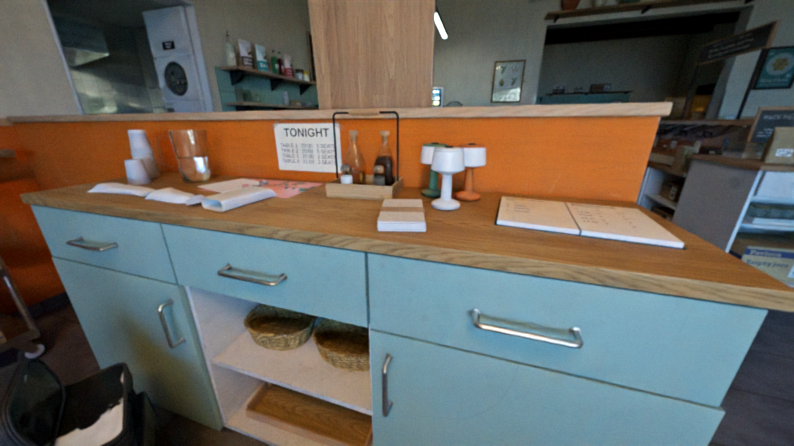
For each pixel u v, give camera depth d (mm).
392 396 644
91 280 910
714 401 430
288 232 582
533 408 536
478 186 868
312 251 585
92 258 866
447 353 558
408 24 884
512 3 4323
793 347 1411
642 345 437
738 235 1950
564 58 7488
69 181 1535
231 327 952
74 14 4500
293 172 1064
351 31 943
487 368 540
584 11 3933
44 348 1389
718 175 1908
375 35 924
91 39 4025
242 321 997
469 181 761
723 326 395
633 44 6981
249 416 983
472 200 754
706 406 438
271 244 615
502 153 818
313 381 814
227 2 2706
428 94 939
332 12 940
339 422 964
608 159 743
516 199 737
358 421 967
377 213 668
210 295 862
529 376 517
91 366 1330
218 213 676
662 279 395
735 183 1778
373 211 683
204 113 1093
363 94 1006
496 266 465
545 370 504
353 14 922
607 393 480
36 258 1664
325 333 959
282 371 848
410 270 526
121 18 4714
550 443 548
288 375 834
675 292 395
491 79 4721
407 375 610
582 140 748
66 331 1555
